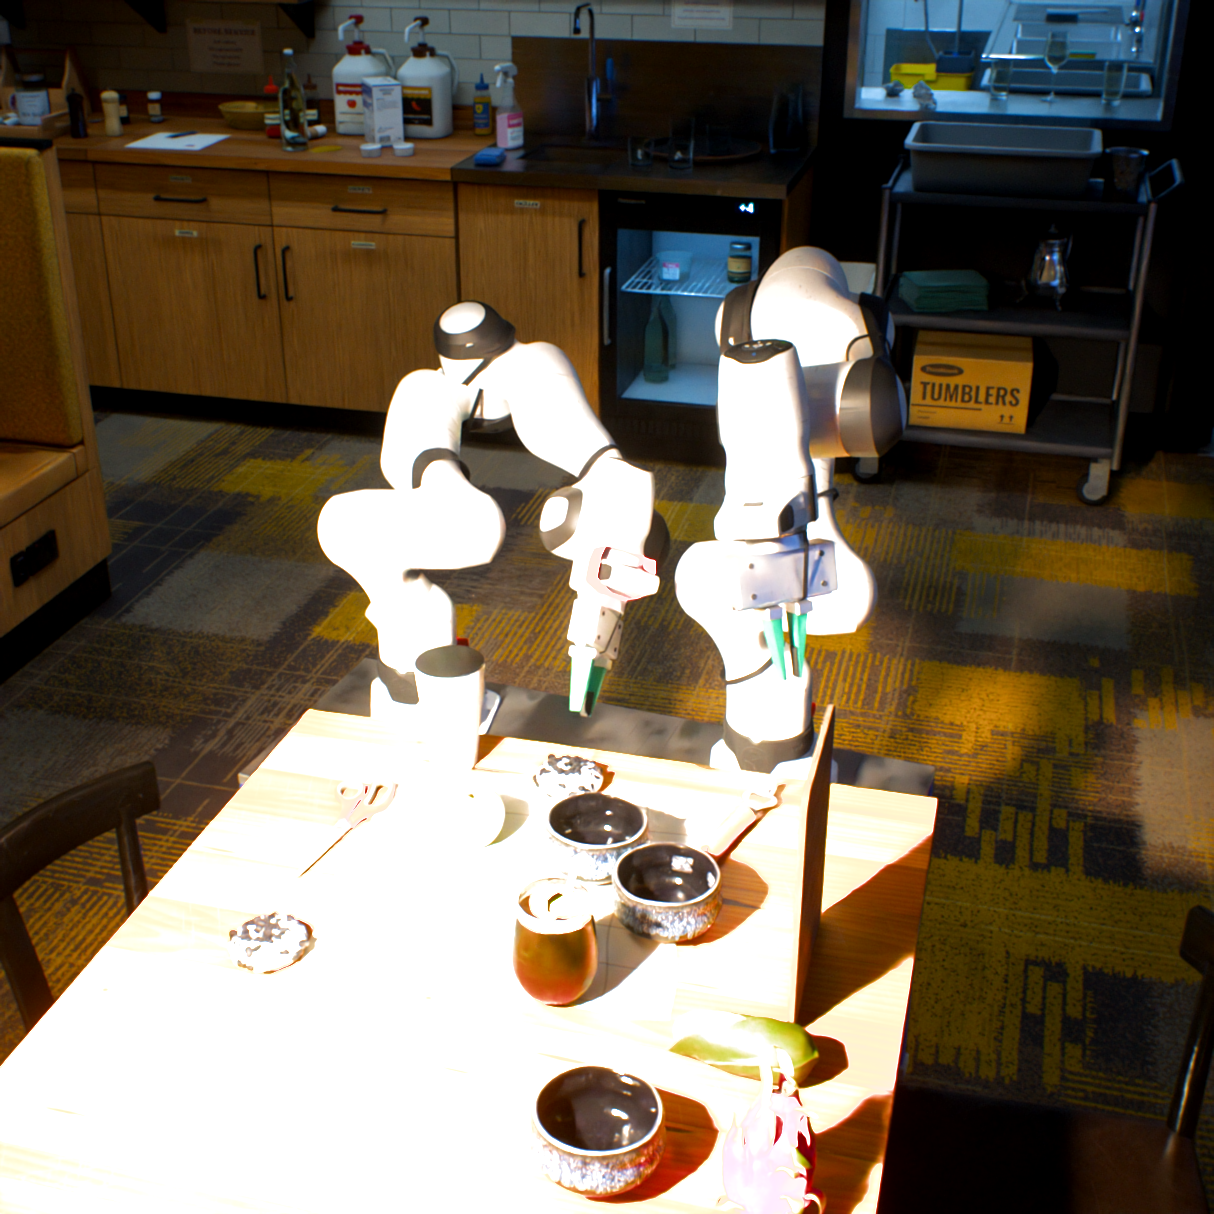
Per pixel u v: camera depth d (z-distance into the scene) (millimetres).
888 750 3538
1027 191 4506
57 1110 1546
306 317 5148
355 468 5057
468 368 2381
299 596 4238
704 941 1773
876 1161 1484
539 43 5157
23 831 1979
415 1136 1514
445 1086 1573
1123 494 4847
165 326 5299
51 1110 1546
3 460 3923
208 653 3954
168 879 1878
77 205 5200
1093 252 4985
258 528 4638
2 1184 1463
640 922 1732
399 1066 1598
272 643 4000
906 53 9001
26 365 3894
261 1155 1493
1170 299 4982
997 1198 1799
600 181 4684
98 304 5332
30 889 3093
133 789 2089
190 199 5045
